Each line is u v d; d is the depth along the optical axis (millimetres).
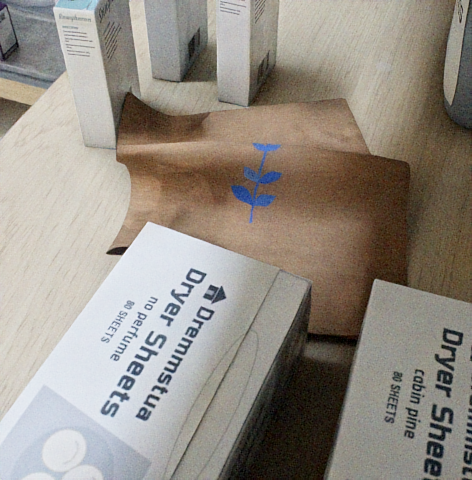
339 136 485
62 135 487
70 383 275
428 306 304
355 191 415
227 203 431
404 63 555
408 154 479
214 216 432
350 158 411
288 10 609
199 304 303
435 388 276
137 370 280
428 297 307
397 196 419
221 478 251
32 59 1515
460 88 469
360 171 410
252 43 471
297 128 488
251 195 425
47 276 400
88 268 405
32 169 462
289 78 539
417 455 257
